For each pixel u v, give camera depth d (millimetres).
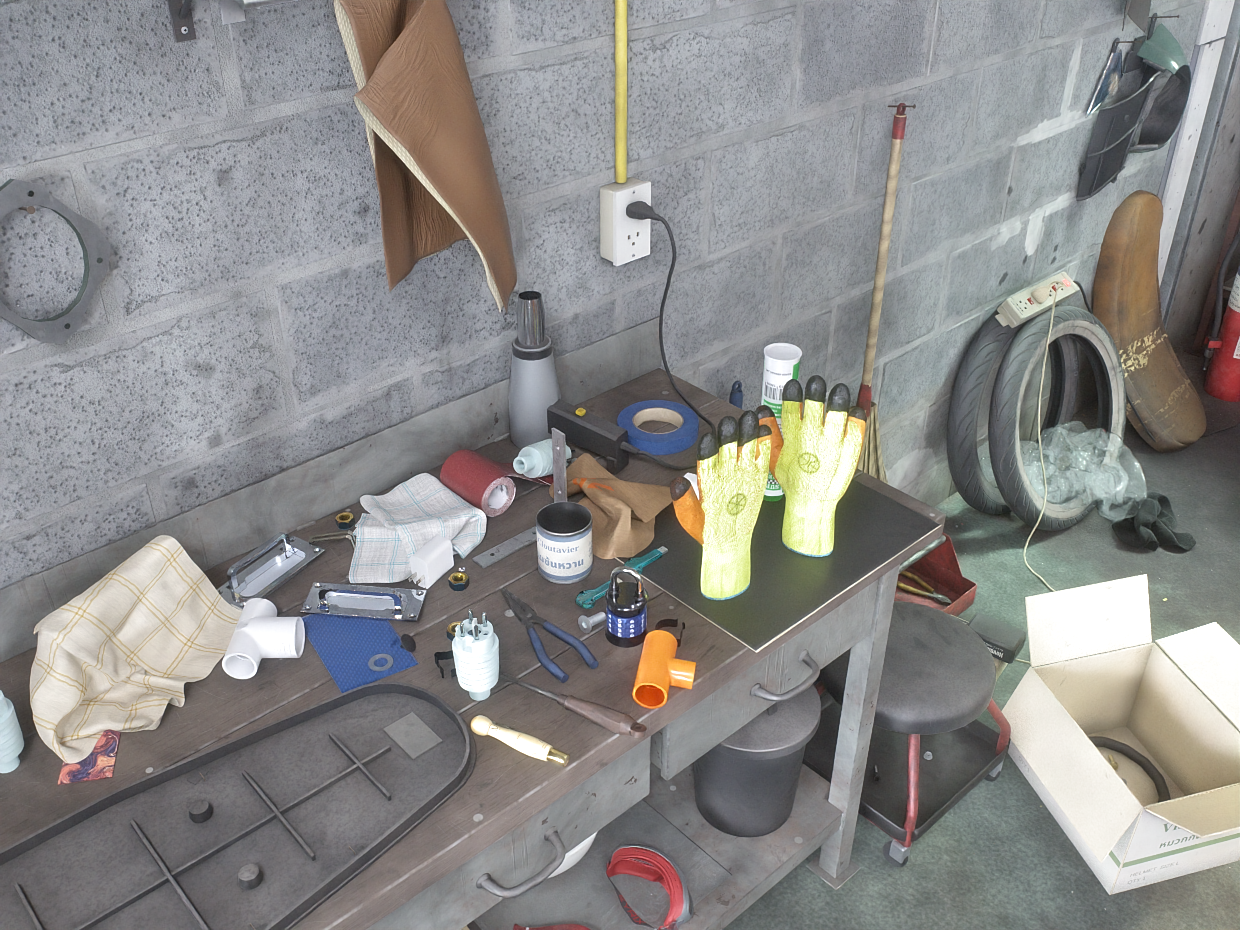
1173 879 2093
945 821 2210
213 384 1478
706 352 2141
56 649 1292
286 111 1396
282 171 1422
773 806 1921
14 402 1313
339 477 1665
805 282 2263
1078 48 2618
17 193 1195
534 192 1710
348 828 1205
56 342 1286
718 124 1914
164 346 1411
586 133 1728
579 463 1754
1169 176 3231
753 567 1573
